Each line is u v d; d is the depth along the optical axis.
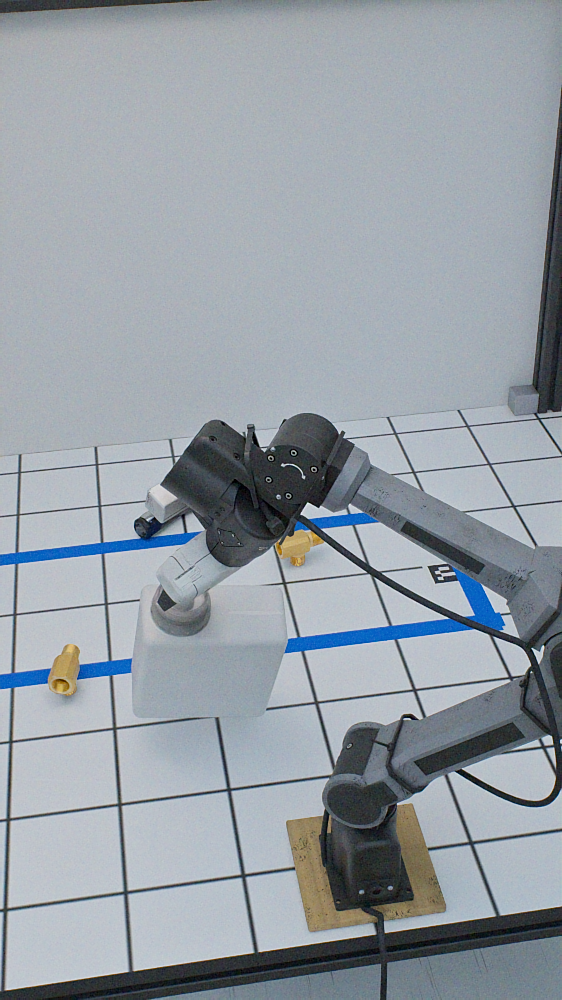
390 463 1.907
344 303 1.904
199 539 1.102
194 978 1.209
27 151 1.703
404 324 1.939
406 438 1.969
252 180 1.775
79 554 1.727
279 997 1.677
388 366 1.976
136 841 1.295
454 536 0.983
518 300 1.948
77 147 1.711
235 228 1.810
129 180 1.747
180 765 1.384
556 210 1.842
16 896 1.240
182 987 1.205
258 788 1.353
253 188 1.782
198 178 1.761
